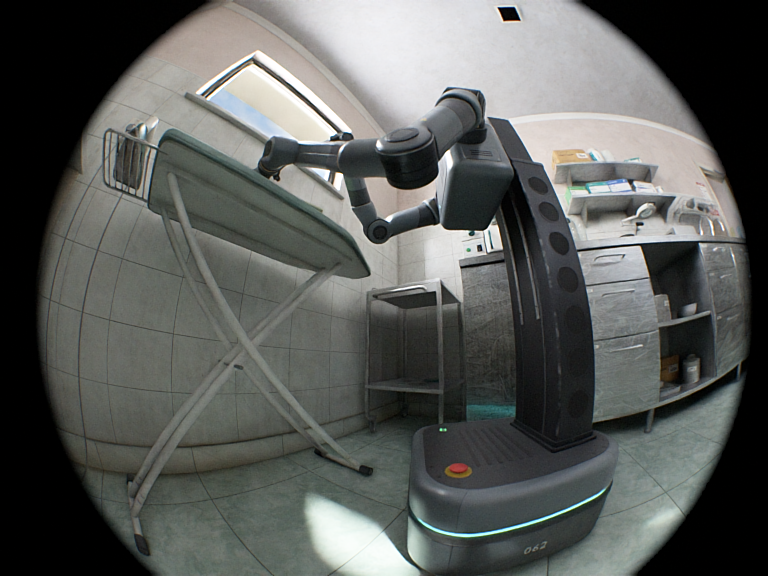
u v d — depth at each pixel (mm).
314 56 899
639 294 522
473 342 887
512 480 238
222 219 485
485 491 227
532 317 447
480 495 222
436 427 559
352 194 647
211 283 364
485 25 536
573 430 297
